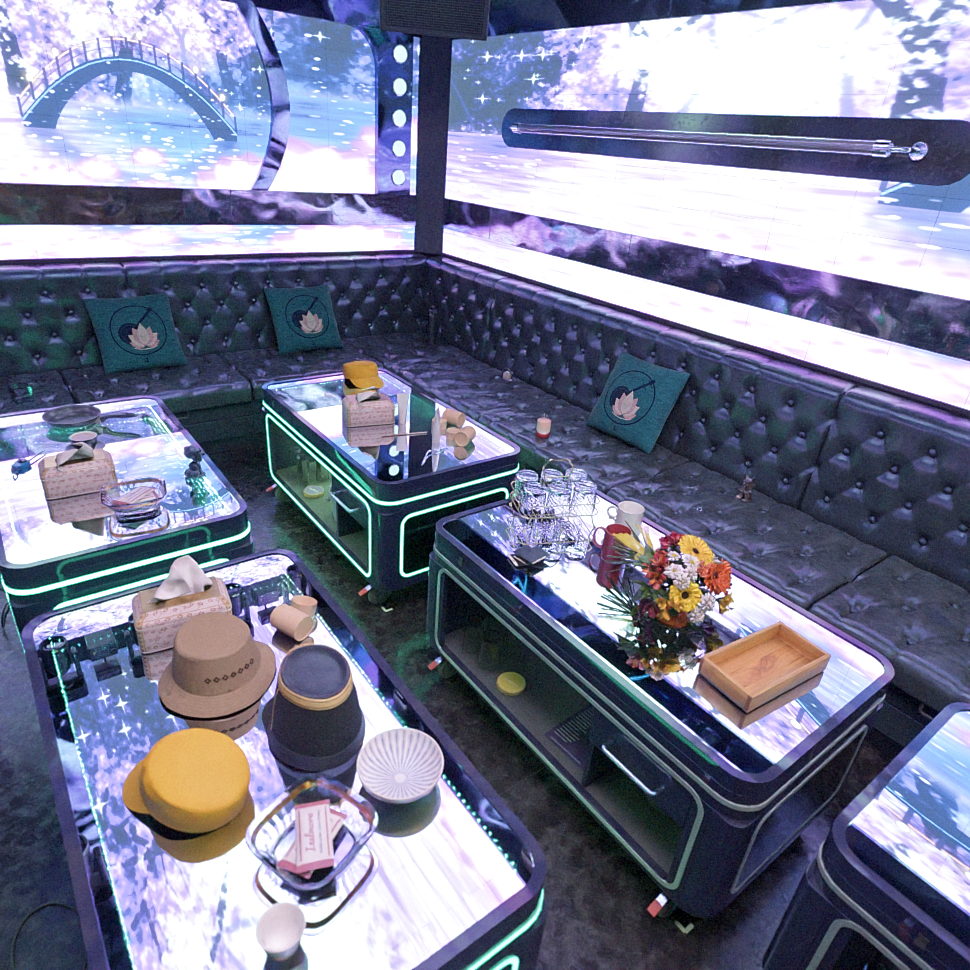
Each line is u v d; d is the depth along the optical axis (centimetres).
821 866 127.5
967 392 245.7
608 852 183.3
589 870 178.3
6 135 330.4
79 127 346.2
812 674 163.5
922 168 239.7
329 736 127.5
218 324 412.1
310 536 313.5
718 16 288.3
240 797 117.4
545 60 371.2
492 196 432.2
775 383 288.3
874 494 262.9
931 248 244.6
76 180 354.6
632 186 343.6
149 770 115.7
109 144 356.7
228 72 375.9
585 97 354.9
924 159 238.6
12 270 344.1
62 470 209.4
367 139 438.3
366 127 434.7
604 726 165.8
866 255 262.6
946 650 205.7
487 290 433.0
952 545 244.1
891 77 242.7
